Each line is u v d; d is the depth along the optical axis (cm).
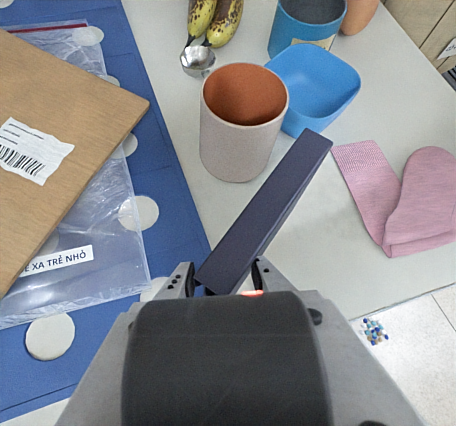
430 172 30.5
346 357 5.8
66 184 24.1
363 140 32.4
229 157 25.3
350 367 5.5
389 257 27.0
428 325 102.0
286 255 27.0
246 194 29.3
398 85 35.7
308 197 29.4
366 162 30.7
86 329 23.7
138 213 28.0
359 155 31.0
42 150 25.3
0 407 21.5
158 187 28.9
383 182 29.9
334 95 32.4
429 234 27.2
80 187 24.1
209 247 26.6
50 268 21.8
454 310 104.3
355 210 29.0
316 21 36.6
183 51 34.2
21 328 23.5
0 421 21.0
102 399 5.5
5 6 38.1
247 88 26.7
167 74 35.1
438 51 47.8
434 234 27.3
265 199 15.1
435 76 36.3
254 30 38.6
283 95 24.1
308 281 26.1
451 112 34.2
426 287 26.3
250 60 36.5
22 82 28.0
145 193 28.6
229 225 27.9
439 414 92.0
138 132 31.3
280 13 32.1
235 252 14.0
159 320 5.1
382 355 97.7
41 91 27.8
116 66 34.9
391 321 102.0
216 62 36.2
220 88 26.2
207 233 27.5
